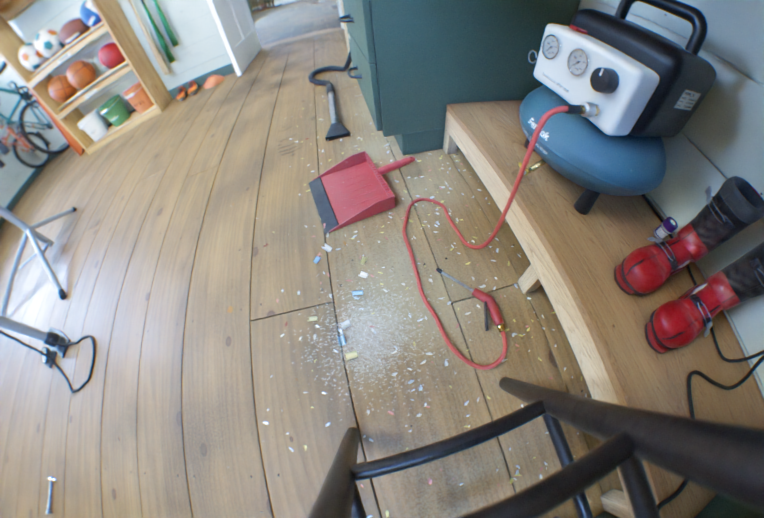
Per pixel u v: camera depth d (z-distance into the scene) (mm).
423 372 513
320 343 549
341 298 604
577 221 473
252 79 1471
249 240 705
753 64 168
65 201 1025
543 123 319
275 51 1863
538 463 398
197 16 1165
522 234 534
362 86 836
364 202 748
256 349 542
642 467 120
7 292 552
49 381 442
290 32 2355
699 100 242
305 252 673
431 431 451
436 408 474
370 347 544
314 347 545
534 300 578
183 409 460
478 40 549
